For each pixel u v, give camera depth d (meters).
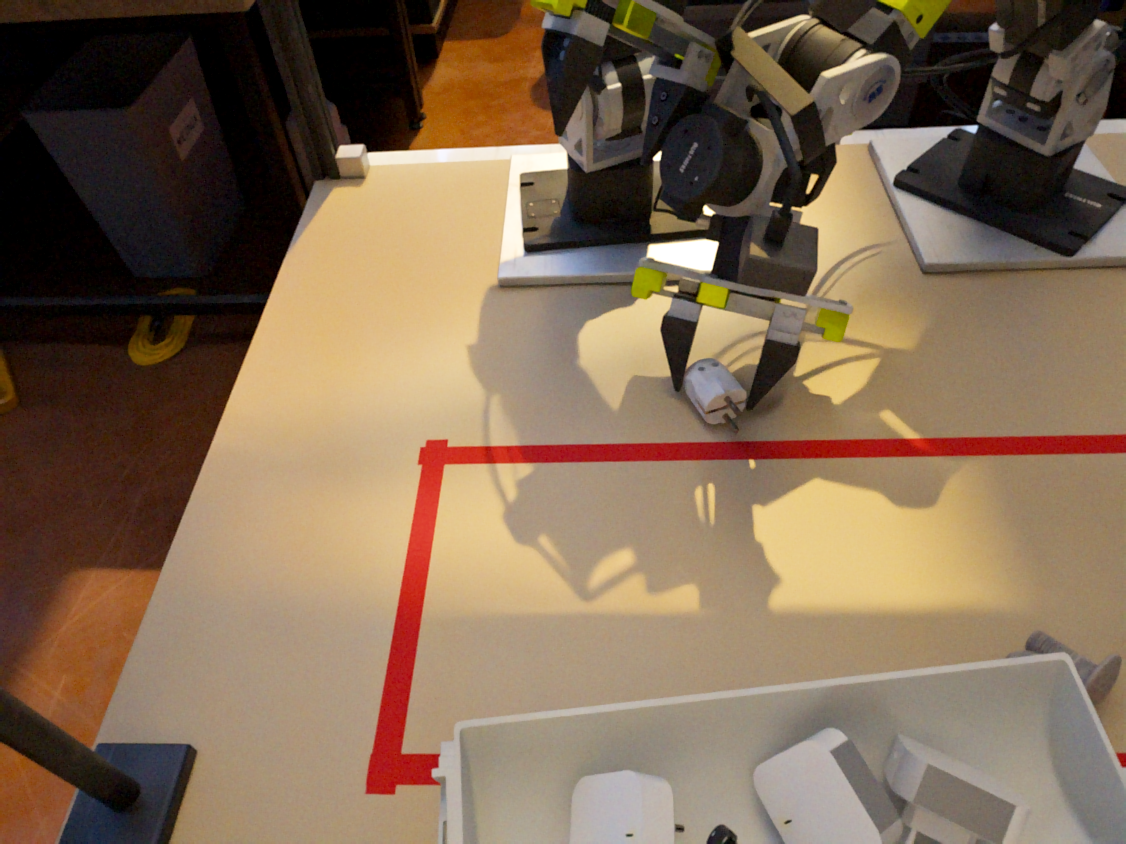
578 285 0.756
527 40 2.990
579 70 0.506
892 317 0.699
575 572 0.553
